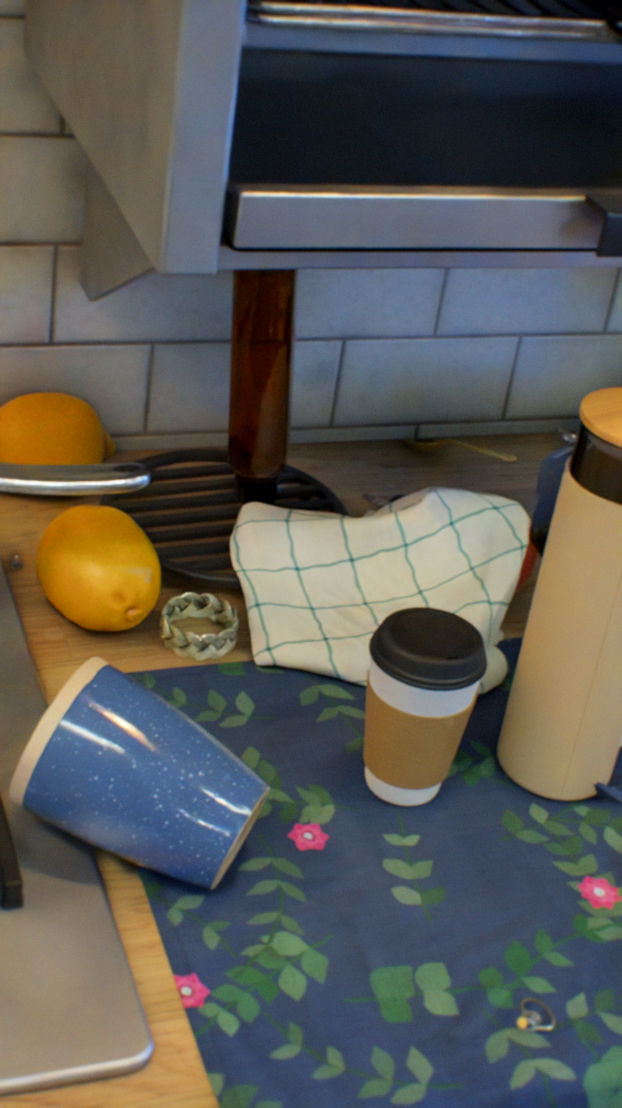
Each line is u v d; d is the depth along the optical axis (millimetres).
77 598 998
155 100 758
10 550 1104
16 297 1145
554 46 1140
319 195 775
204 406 1243
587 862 911
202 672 1014
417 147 939
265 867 873
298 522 1084
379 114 985
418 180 889
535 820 936
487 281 1265
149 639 1038
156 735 823
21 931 801
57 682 987
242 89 991
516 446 1338
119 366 1201
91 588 994
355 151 918
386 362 1275
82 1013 762
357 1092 749
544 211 820
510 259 843
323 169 884
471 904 870
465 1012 804
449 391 1310
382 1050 776
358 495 1233
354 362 1266
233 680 1011
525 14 795
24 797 829
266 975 807
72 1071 734
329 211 781
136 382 1213
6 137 1081
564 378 1341
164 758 817
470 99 1039
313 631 1032
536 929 860
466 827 923
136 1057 745
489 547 1078
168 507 1152
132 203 811
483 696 1032
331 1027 785
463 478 1278
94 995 772
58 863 844
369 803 929
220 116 740
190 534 1121
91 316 1172
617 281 1306
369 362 1270
